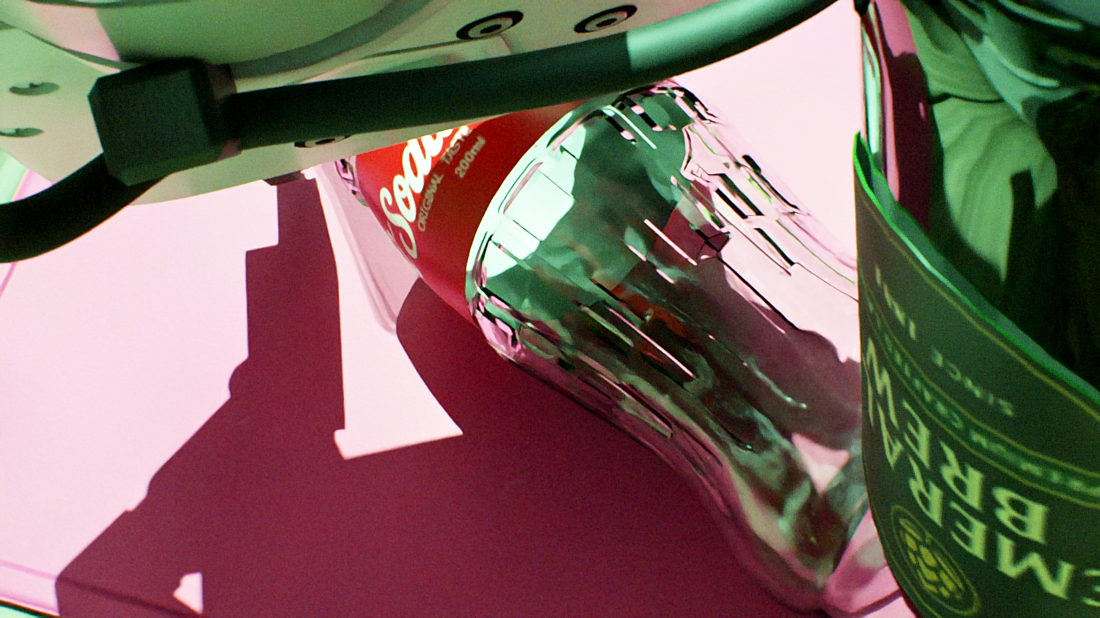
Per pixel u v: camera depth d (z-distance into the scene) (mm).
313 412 431
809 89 450
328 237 448
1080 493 230
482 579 413
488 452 423
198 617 416
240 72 260
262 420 432
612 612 407
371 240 446
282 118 256
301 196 452
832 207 438
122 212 455
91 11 226
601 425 423
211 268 447
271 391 434
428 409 429
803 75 451
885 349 241
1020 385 218
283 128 256
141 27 232
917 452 249
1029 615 259
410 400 430
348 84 256
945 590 269
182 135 246
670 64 256
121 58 250
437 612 411
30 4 227
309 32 246
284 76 262
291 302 442
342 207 450
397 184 404
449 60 317
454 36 304
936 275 214
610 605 408
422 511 420
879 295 234
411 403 430
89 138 314
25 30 252
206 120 247
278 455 428
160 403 436
